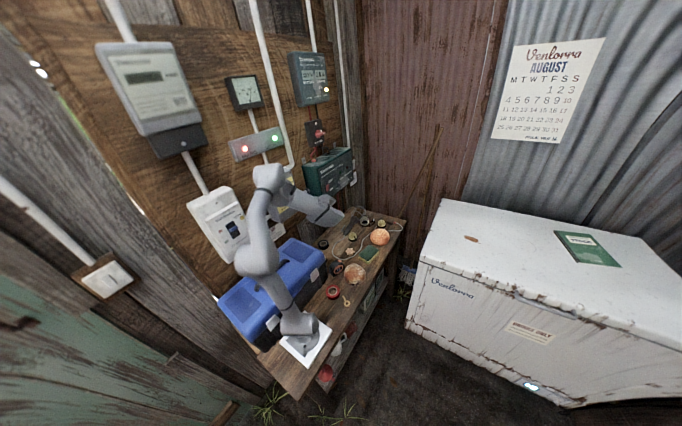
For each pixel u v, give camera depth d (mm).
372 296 1328
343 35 911
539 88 742
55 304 342
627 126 636
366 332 1332
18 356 312
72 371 377
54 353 349
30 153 283
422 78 999
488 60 804
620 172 707
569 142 774
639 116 611
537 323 659
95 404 420
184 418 653
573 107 704
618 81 601
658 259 604
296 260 743
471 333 908
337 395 1042
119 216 415
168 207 484
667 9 490
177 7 401
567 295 572
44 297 320
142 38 357
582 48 607
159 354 545
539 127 809
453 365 1084
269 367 582
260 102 595
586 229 793
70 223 345
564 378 701
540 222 883
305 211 592
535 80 737
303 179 901
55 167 312
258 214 377
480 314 810
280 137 711
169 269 533
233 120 573
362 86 1168
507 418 834
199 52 452
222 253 587
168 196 478
